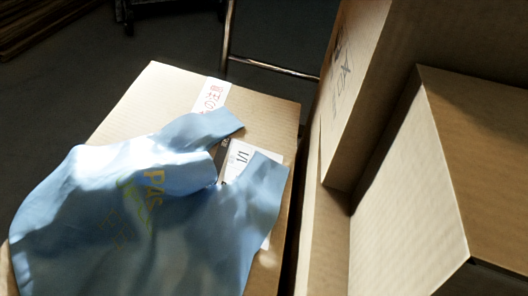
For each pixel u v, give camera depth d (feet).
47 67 5.058
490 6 0.735
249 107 1.902
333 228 1.053
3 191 3.184
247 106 1.910
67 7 6.074
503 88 0.743
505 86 0.749
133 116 1.865
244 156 1.589
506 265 0.407
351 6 1.339
